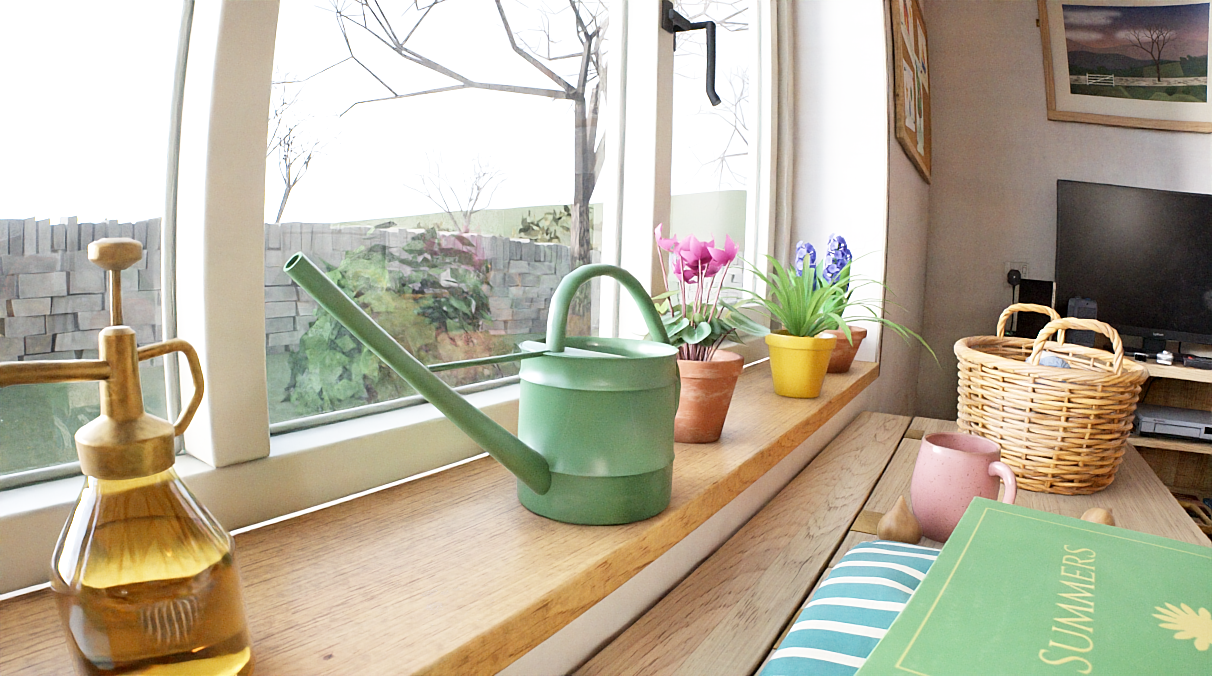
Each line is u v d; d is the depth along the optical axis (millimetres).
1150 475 686
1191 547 280
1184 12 1454
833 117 1260
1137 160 1621
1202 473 1538
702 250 641
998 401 685
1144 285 1527
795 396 898
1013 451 682
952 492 531
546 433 451
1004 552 297
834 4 1225
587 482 443
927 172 1760
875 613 338
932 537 554
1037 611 234
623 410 441
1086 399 609
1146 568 260
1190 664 180
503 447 421
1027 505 626
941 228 2034
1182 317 1462
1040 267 1859
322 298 326
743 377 1052
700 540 539
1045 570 272
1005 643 213
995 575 272
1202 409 1533
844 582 383
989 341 923
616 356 440
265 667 258
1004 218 1911
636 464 449
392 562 378
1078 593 245
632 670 375
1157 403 1624
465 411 397
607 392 437
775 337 893
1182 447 1337
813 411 819
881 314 1255
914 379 1998
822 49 1253
